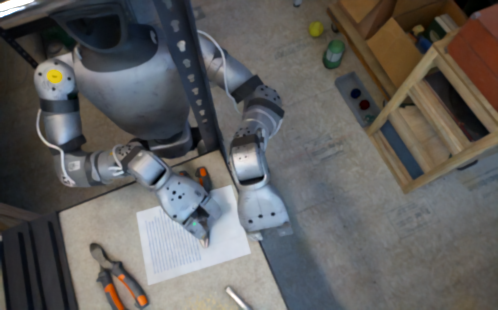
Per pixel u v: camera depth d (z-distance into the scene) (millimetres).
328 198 1636
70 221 735
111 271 672
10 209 888
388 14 1683
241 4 2138
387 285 1478
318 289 1479
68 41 1906
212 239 712
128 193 756
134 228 725
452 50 1049
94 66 589
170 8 383
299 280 1495
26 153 1768
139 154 556
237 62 628
